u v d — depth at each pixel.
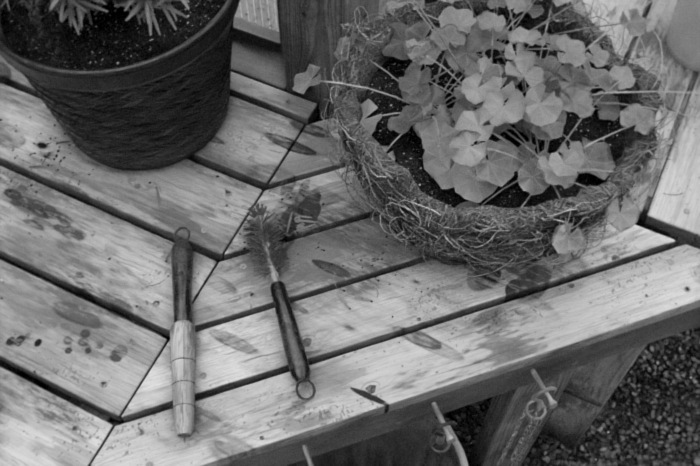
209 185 1.081
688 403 1.739
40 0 0.838
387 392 0.943
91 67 0.929
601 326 0.976
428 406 1.006
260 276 1.016
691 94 1.138
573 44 0.914
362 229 1.045
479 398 1.044
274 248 1.000
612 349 1.056
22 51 0.945
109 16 0.966
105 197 1.075
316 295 1.003
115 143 1.026
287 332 0.955
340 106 0.930
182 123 1.025
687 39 1.125
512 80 0.947
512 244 0.863
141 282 1.016
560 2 0.978
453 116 0.934
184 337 0.951
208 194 1.075
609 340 1.024
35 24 0.847
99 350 0.974
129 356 0.970
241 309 0.996
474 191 0.893
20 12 0.974
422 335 0.976
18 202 1.075
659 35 1.189
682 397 1.745
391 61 1.005
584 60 0.904
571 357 1.029
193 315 0.993
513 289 1.001
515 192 0.914
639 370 1.780
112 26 0.959
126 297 1.007
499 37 0.954
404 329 0.984
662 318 1.000
